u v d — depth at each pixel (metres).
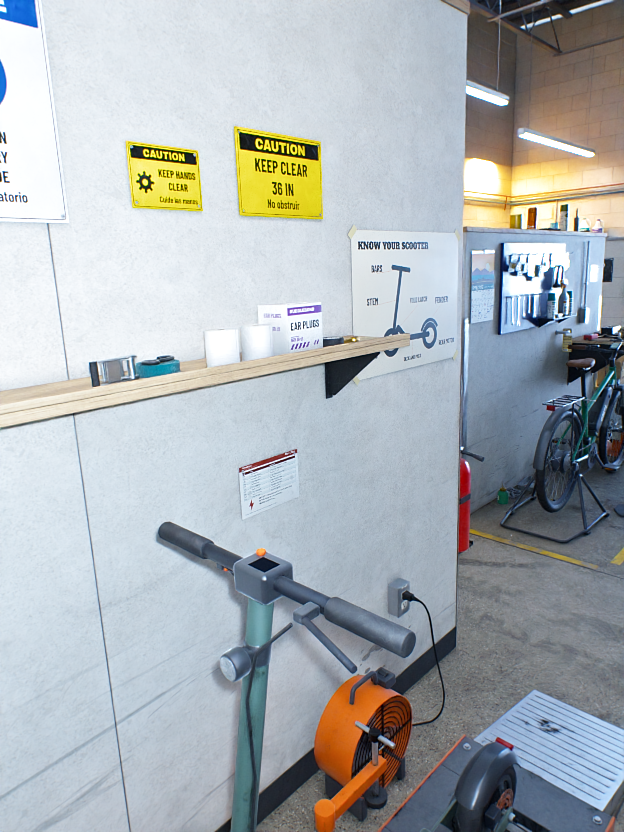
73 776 1.323
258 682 0.852
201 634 1.538
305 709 1.893
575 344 4.811
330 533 1.867
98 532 1.288
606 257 6.202
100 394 1.011
